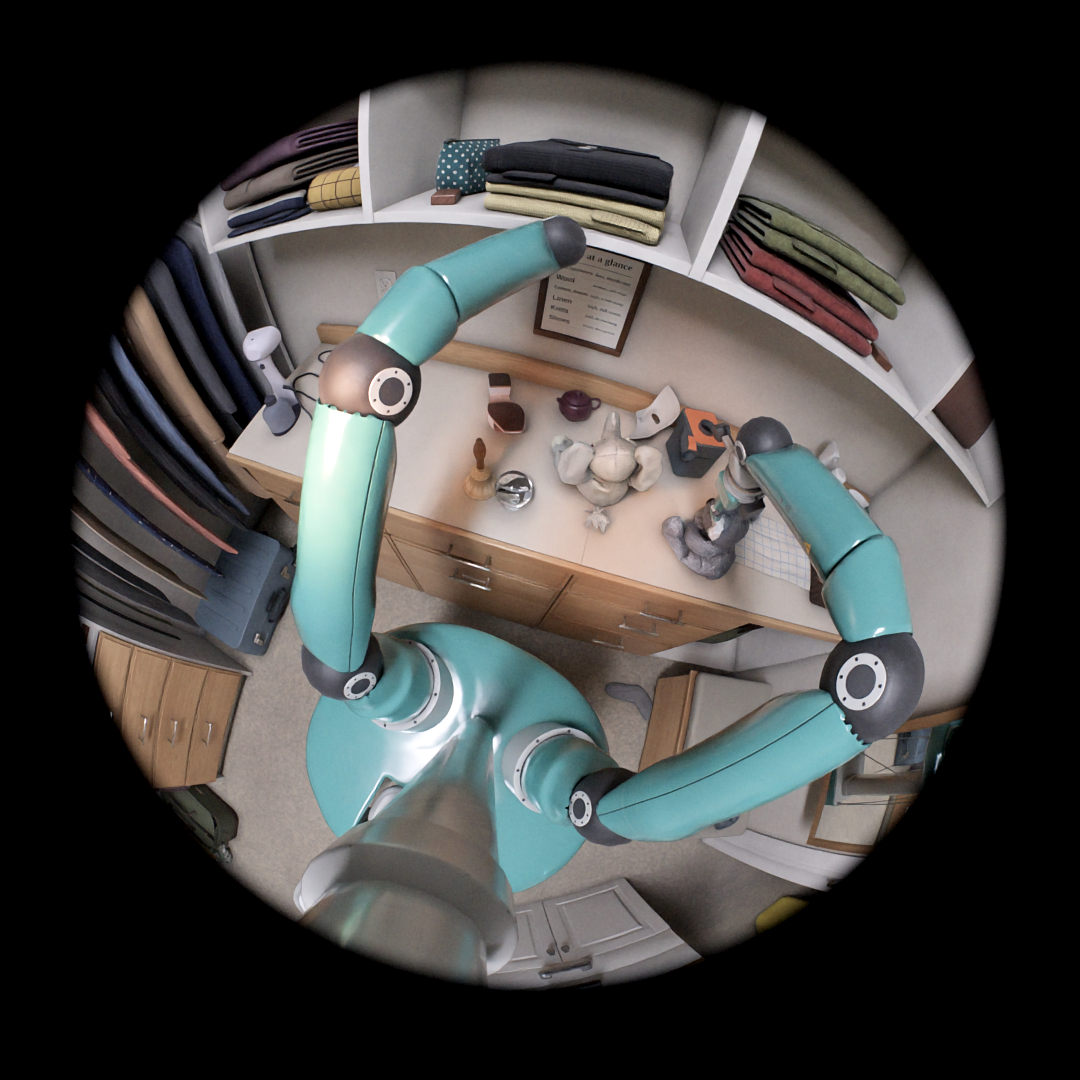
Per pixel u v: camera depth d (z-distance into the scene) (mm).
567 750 430
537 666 583
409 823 69
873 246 325
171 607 728
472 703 532
